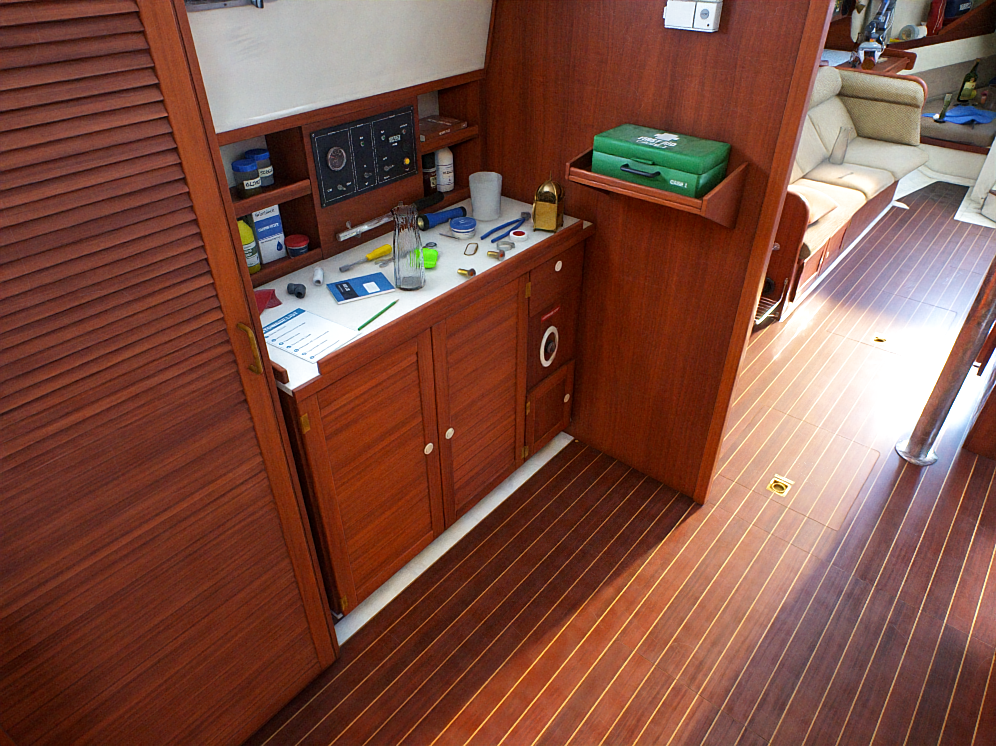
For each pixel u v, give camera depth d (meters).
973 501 2.295
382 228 1.985
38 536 1.035
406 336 1.568
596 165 1.762
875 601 1.970
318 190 1.759
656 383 2.188
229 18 1.378
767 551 2.122
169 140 0.964
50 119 0.840
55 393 0.974
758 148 1.644
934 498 2.307
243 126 1.534
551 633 1.888
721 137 1.691
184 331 1.091
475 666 1.807
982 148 4.682
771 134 1.610
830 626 1.903
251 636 1.503
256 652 1.530
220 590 1.374
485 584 2.024
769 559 2.097
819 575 2.046
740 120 1.642
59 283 0.924
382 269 1.812
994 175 4.395
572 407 2.504
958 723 1.678
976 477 2.390
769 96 1.575
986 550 2.123
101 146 0.895
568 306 2.191
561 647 1.852
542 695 1.741
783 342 3.122
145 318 1.033
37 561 1.049
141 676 1.295
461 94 2.129
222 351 1.161
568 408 2.443
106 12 0.843
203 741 1.509
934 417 2.358
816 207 3.150
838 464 2.448
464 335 1.783
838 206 3.409
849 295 3.489
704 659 1.822
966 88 5.234
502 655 1.833
